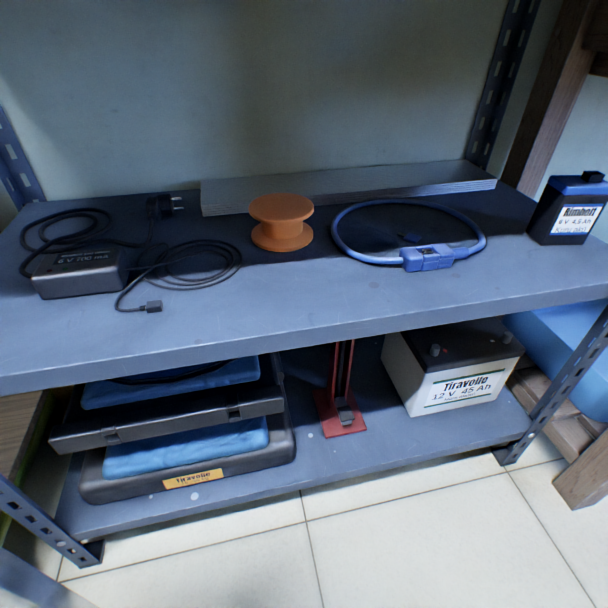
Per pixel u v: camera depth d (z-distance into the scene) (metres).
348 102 0.697
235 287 0.478
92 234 0.574
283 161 0.742
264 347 0.422
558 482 0.793
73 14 0.538
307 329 0.419
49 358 0.383
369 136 0.747
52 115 0.610
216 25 0.581
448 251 0.502
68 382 0.391
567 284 0.483
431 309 0.444
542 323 0.850
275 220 0.512
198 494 0.657
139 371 0.403
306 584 0.675
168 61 0.597
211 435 0.638
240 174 0.740
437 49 0.672
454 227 0.605
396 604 0.652
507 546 0.721
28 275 0.467
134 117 0.637
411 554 0.711
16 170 0.645
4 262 0.524
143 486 0.623
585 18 0.604
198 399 0.565
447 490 0.804
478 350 0.696
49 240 0.559
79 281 0.448
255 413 0.576
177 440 0.631
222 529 0.746
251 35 0.599
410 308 0.445
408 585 0.673
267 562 0.702
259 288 0.476
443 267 0.509
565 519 0.759
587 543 0.725
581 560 0.703
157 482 0.625
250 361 0.613
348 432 0.742
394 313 0.438
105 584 0.676
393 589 0.669
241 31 0.593
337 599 0.658
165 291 0.471
